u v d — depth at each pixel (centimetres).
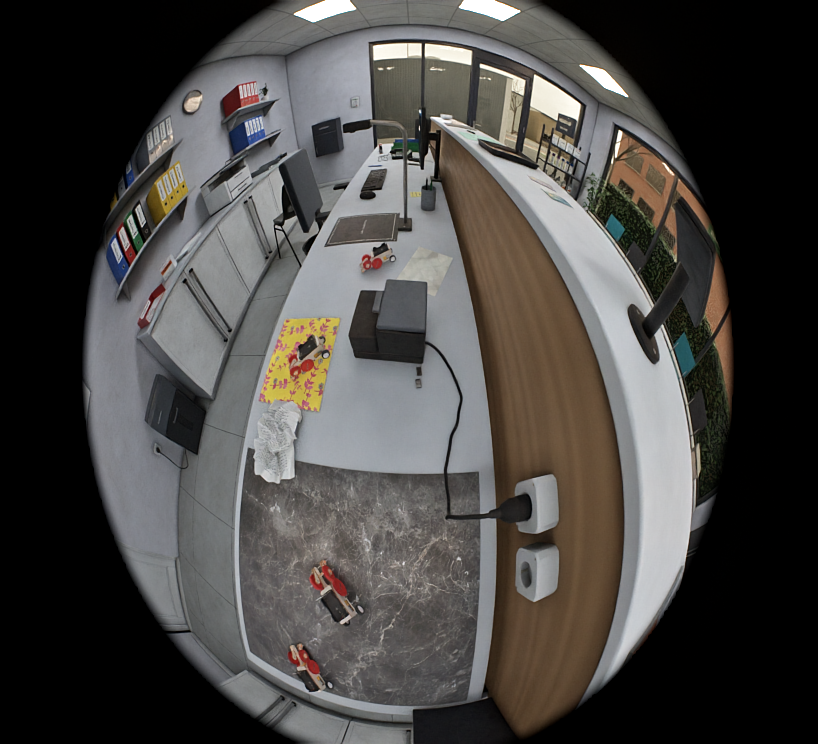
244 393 130.2
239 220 130.1
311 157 264.8
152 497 46.2
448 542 35.5
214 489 94.2
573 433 21.3
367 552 34.6
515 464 37.7
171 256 69.2
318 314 62.1
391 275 69.4
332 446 44.7
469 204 68.3
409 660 22.0
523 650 15.0
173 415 80.0
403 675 19.5
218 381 132.4
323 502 38.8
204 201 99.5
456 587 30.8
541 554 19.4
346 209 96.6
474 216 63.8
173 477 80.7
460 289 66.5
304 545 34.0
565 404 23.7
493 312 53.0
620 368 13.2
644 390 11.9
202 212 102.1
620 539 8.8
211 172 92.7
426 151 91.0
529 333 34.7
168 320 68.7
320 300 64.8
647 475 8.0
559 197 34.7
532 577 18.6
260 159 164.2
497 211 44.4
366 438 45.7
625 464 10.8
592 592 9.2
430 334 58.2
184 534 67.0
